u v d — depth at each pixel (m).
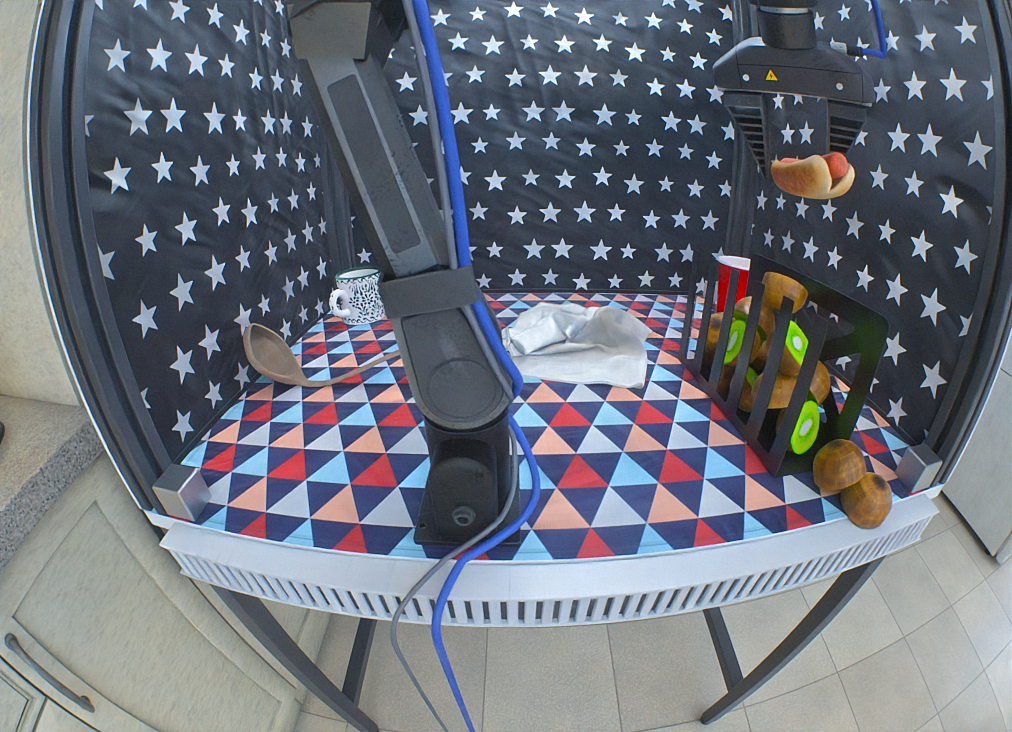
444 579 0.258
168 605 0.377
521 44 0.603
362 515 0.306
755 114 0.277
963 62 0.142
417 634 0.945
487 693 0.795
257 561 0.256
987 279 0.188
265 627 0.395
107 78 0.177
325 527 0.292
